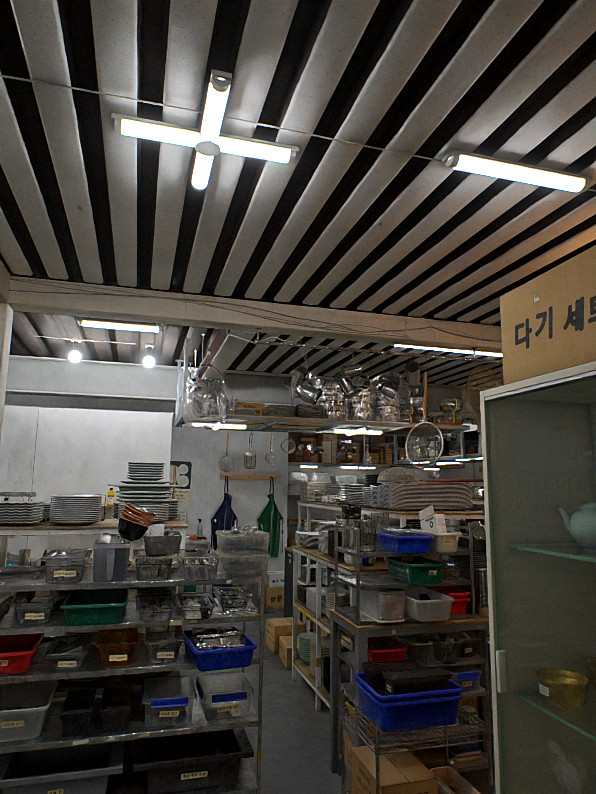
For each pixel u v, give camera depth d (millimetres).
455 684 2568
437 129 1957
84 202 2398
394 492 3710
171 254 2934
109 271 3314
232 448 7801
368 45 1587
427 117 1818
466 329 4076
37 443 4781
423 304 3706
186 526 3013
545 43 1507
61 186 2270
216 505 7620
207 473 7652
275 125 1929
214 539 7542
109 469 4911
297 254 3037
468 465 9822
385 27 1522
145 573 2493
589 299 1119
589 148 1972
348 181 2301
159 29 1539
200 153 1943
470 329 4086
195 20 1447
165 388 5760
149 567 2494
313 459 8577
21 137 1956
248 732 3525
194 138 1886
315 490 5478
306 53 1587
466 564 3236
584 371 1093
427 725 2466
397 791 2313
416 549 2934
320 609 3975
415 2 1388
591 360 1106
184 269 3244
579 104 1746
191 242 2855
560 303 1202
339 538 3739
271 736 3473
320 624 3886
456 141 1943
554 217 2533
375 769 2436
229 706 2526
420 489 3774
